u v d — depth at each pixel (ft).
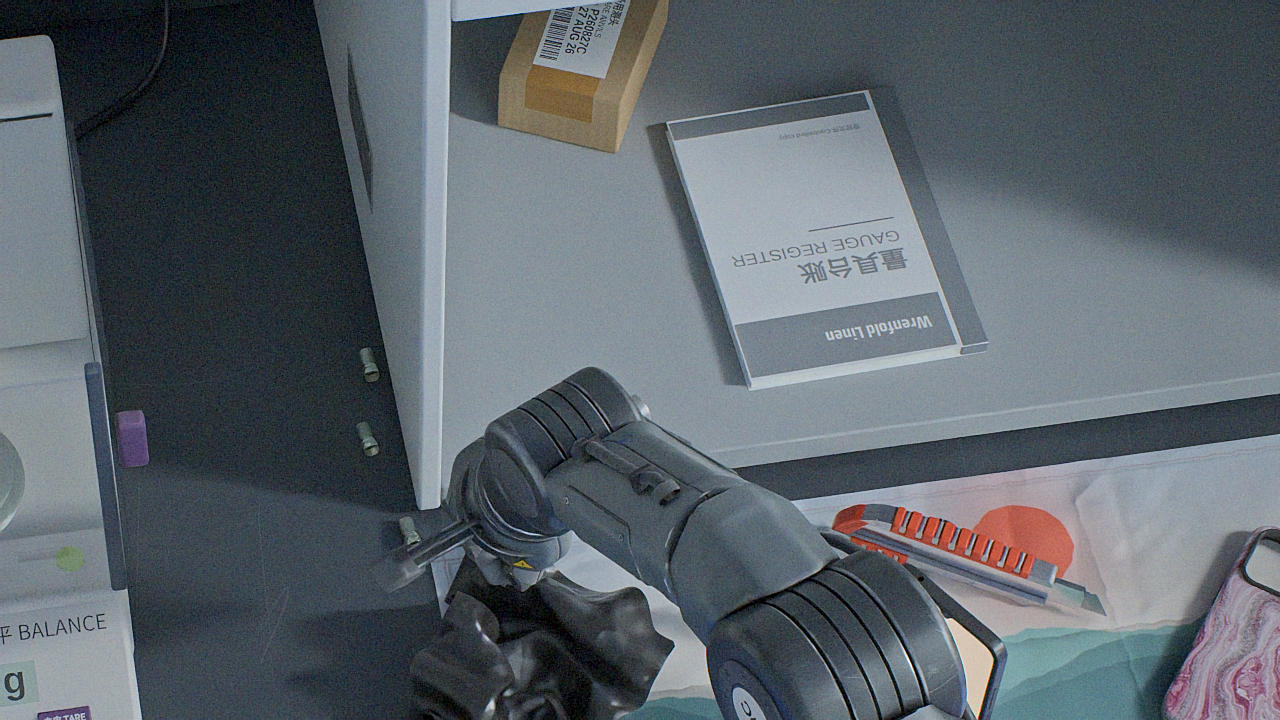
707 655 5.063
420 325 6.313
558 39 7.190
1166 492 6.838
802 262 7.014
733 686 5.011
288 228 7.255
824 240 7.046
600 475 5.341
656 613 6.696
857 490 6.855
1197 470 6.866
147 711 6.591
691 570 5.084
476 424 6.840
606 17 7.222
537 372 6.910
